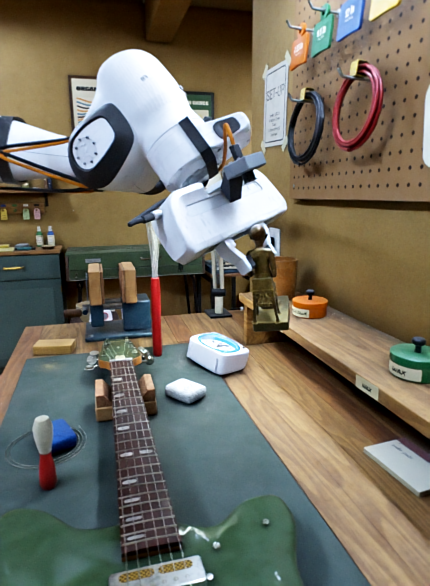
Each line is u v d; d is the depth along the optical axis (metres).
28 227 3.231
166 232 0.492
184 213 0.491
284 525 0.431
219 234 0.507
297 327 0.806
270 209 0.577
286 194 1.132
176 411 0.749
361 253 0.828
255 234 0.523
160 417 0.729
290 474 0.579
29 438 0.670
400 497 0.545
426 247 0.664
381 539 0.479
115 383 0.730
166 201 0.486
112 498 0.536
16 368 0.962
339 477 0.584
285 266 0.978
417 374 0.563
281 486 0.555
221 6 3.205
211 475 0.578
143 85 0.525
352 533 0.488
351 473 0.592
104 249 3.128
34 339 1.153
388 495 0.549
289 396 0.817
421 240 0.673
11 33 2.945
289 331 0.809
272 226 1.235
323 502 0.537
